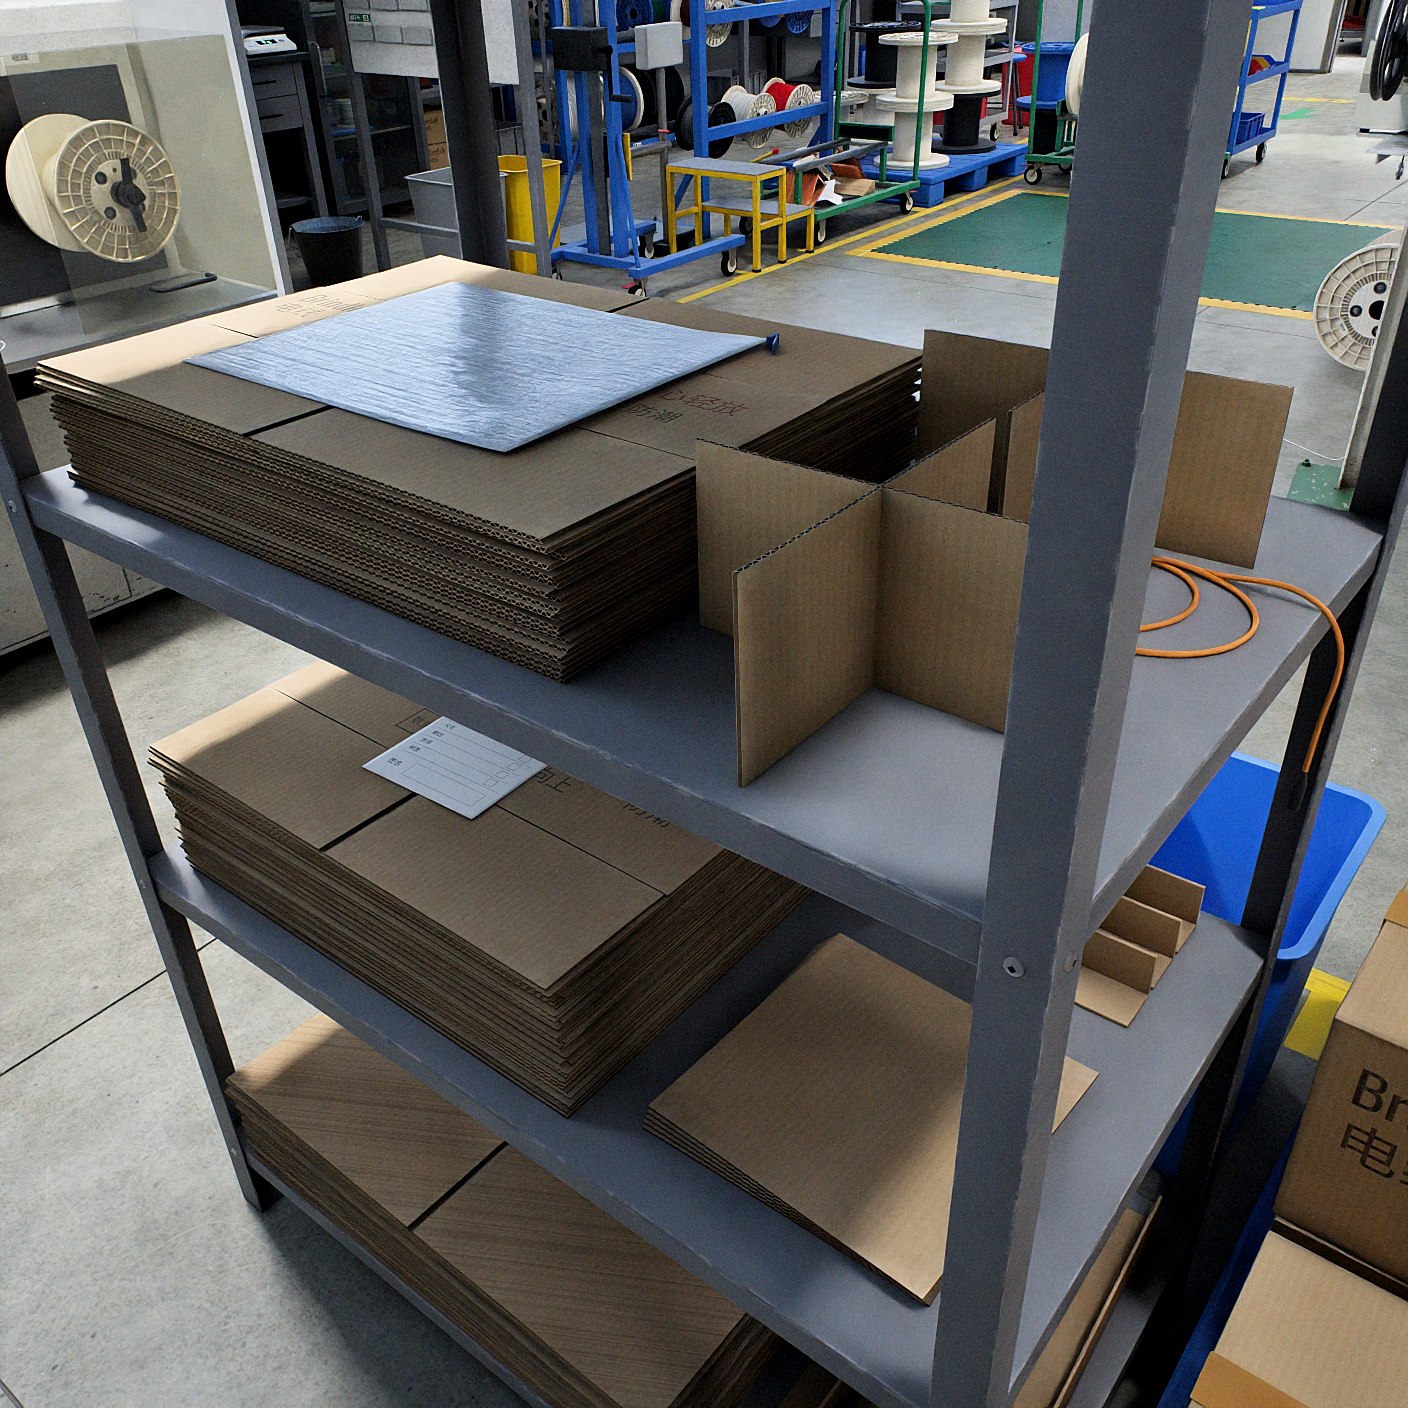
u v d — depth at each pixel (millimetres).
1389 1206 1062
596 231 5273
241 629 2968
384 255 5291
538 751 794
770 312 5082
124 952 2056
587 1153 1033
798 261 5771
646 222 5786
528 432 898
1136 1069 1089
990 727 761
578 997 1017
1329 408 3974
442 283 1256
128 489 1073
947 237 6044
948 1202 961
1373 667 2678
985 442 823
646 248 5780
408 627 889
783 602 689
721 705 791
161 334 1129
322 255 5519
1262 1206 1436
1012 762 560
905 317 4965
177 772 1245
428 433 902
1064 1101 1038
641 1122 1057
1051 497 492
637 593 845
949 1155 997
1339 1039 1023
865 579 753
